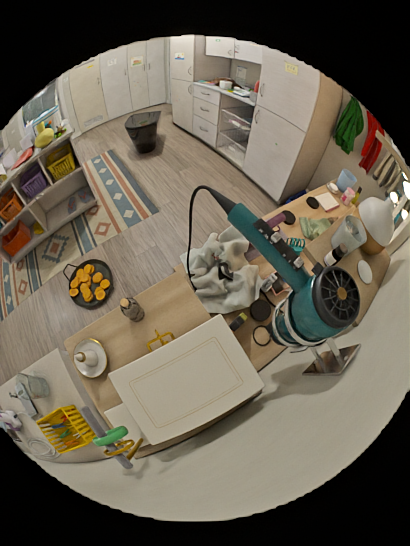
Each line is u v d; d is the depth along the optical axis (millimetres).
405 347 107
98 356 429
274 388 387
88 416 246
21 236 1442
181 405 297
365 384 145
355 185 1257
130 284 1526
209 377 316
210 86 1342
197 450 286
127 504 99
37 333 1350
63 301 1464
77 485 139
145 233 1691
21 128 1354
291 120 1014
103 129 2505
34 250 1640
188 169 1998
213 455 238
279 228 789
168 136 2285
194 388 308
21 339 1313
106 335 454
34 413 399
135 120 1733
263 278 730
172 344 335
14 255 1500
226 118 1676
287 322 279
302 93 716
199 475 184
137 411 290
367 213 312
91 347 436
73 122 2186
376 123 396
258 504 62
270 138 1321
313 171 1591
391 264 352
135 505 99
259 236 272
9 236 1382
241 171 2003
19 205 1127
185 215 1760
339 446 86
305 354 444
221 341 338
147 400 298
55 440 355
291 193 1753
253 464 158
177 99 1873
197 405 297
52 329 1374
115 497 123
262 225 271
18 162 893
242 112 1666
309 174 1603
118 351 441
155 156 2098
